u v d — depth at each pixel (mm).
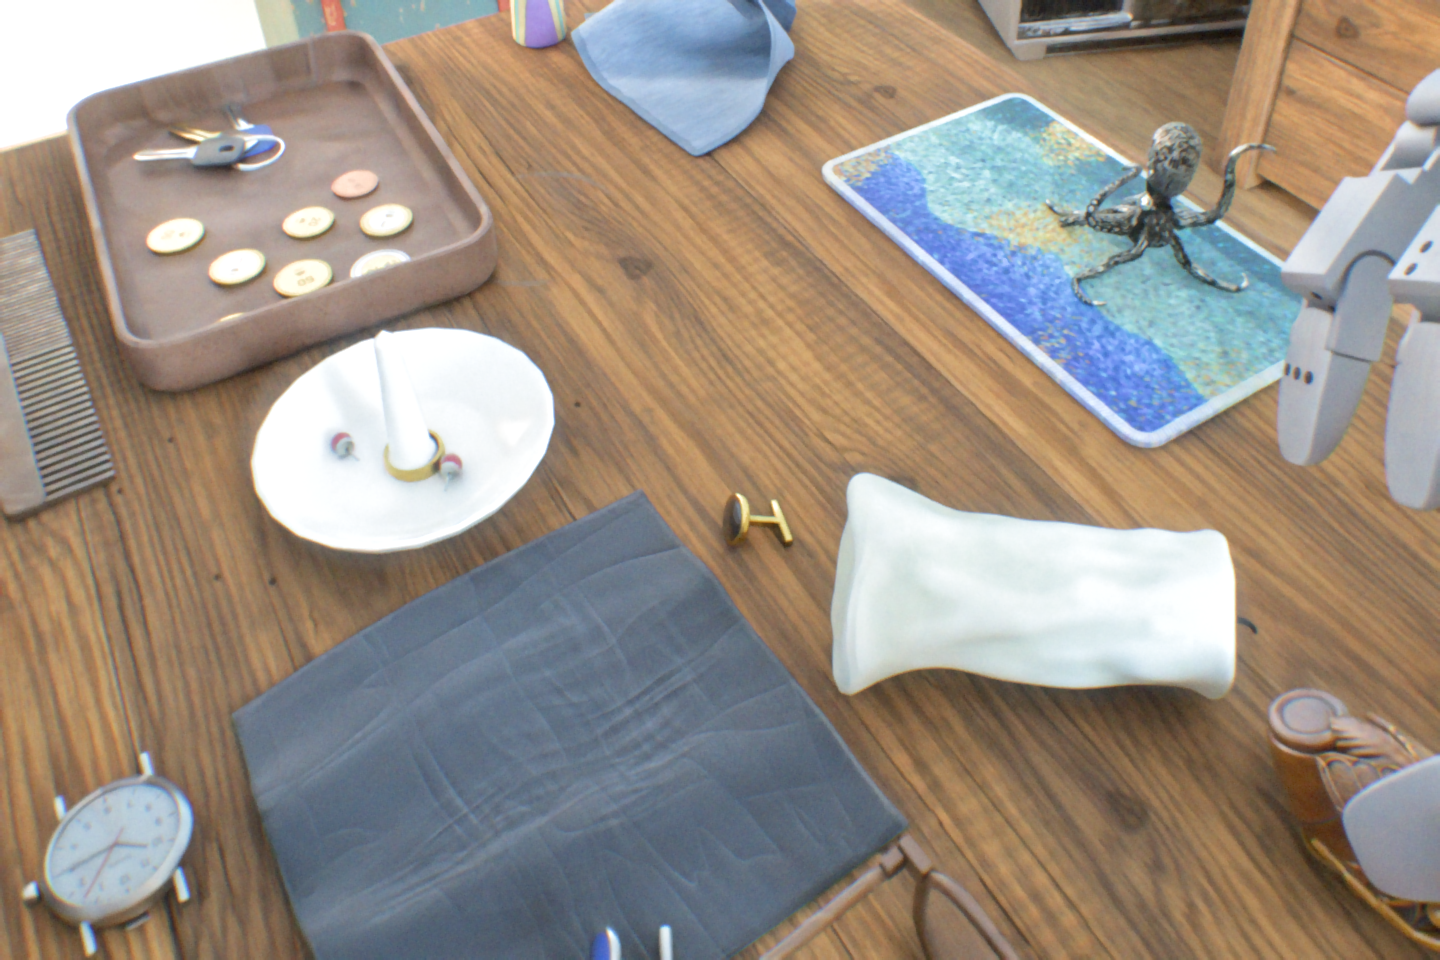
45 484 437
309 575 408
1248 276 516
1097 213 507
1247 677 374
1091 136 601
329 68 651
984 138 601
